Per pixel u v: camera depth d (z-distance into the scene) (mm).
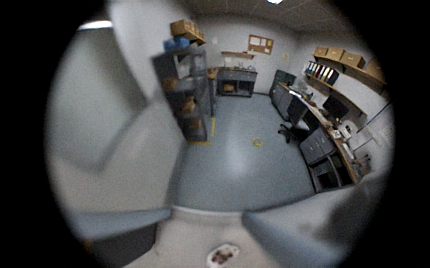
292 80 1726
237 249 463
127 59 222
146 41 360
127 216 248
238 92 2632
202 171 1163
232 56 1893
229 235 624
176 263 314
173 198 863
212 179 1093
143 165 488
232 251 476
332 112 752
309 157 1020
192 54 482
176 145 1024
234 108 2143
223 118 1883
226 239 591
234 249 497
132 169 382
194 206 855
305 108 841
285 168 1131
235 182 1063
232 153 1347
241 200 906
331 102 739
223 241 574
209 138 1536
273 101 2271
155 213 521
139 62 312
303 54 1083
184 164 1222
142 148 488
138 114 428
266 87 2590
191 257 407
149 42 395
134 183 378
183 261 352
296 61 1416
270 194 915
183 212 792
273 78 2259
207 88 1206
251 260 368
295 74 1632
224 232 651
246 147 1413
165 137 786
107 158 217
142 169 473
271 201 852
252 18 901
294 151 1318
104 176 184
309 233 135
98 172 155
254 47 1574
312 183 873
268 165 1192
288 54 1466
